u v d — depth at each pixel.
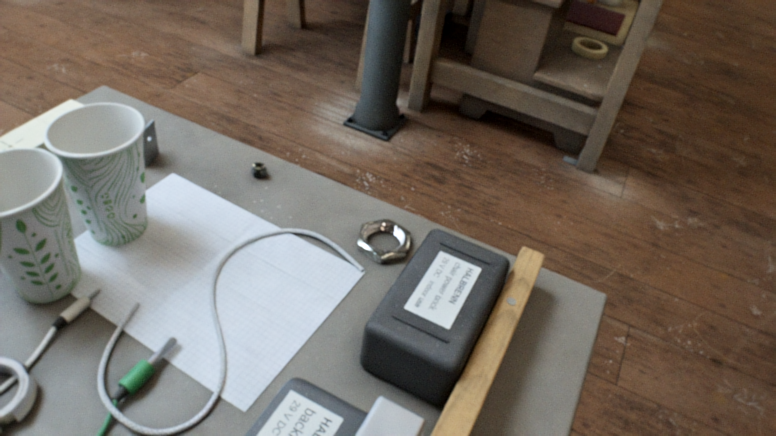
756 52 2.641
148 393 0.402
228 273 0.496
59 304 0.451
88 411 0.385
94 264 0.486
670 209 1.583
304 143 1.634
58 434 0.370
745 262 1.442
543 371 0.453
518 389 0.438
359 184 1.517
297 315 0.470
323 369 0.434
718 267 1.416
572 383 0.447
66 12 2.157
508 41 1.644
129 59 1.910
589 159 1.641
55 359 0.413
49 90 1.716
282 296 0.483
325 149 1.622
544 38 1.590
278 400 0.330
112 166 0.444
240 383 0.416
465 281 0.444
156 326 0.446
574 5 2.194
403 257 0.532
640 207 1.574
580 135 1.699
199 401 0.402
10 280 0.431
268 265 0.508
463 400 0.381
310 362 0.438
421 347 0.393
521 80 1.692
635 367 1.153
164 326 0.447
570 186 1.613
